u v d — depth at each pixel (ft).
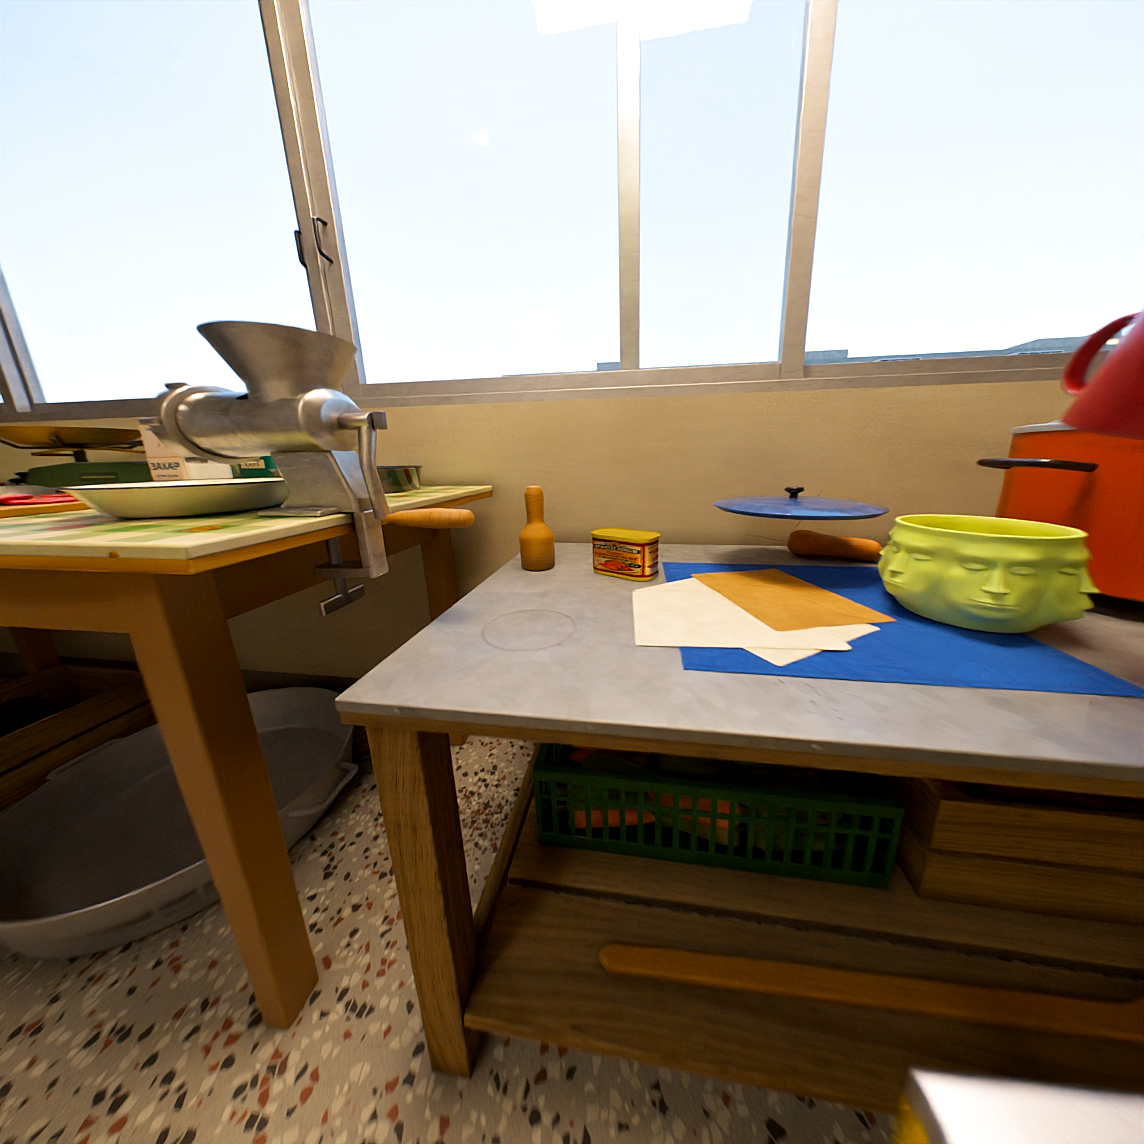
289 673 3.289
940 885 1.492
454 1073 1.295
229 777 1.189
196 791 1.172
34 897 1.856
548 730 0.851
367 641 3.091
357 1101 1.254
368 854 2.043
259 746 1.282
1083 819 1.347
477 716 0.866
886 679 0.952
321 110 2.366
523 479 2.589
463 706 0.881
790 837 1.559
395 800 1.037
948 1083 0.336
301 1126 1.209
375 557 1.358
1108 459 1.243
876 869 1.609
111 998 1.507
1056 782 0.713
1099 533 1.275
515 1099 1.253
